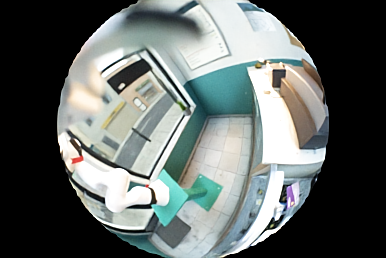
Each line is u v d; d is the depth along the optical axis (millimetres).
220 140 1345
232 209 562
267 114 272
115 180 200
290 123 178
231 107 1346
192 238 377
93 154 363
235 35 436
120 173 238
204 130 1706
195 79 1179
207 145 1424
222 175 947
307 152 78
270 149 193
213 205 706
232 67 779
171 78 1109
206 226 502
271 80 304
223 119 1613
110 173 210
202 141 1545
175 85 1198
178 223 633
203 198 825
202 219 603
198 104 1564
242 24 287
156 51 753
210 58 793
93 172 143
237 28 355
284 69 190
